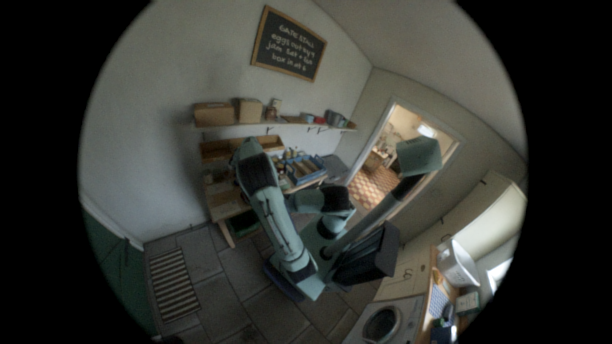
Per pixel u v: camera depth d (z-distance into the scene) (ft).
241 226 4.406
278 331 2.185
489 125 1.763
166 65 1.131
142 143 1.496
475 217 1.902
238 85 2.367
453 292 1.453
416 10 0.794
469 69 1.044
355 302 3.337
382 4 1.080
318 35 2.445
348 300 3.389
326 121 5.408
